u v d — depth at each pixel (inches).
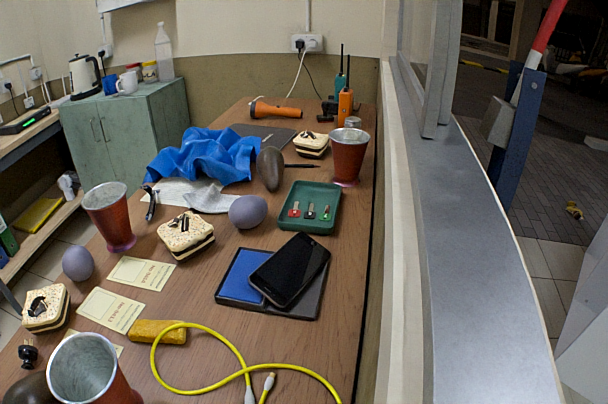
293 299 18.38
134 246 22.29
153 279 19.71
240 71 55.66
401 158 14.98
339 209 25.33
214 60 55.22
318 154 31.46
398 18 30.20
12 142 44.37
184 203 26.43
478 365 5.88
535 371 5.47
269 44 51.56
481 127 46.78
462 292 7.54
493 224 9.66
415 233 10.63
